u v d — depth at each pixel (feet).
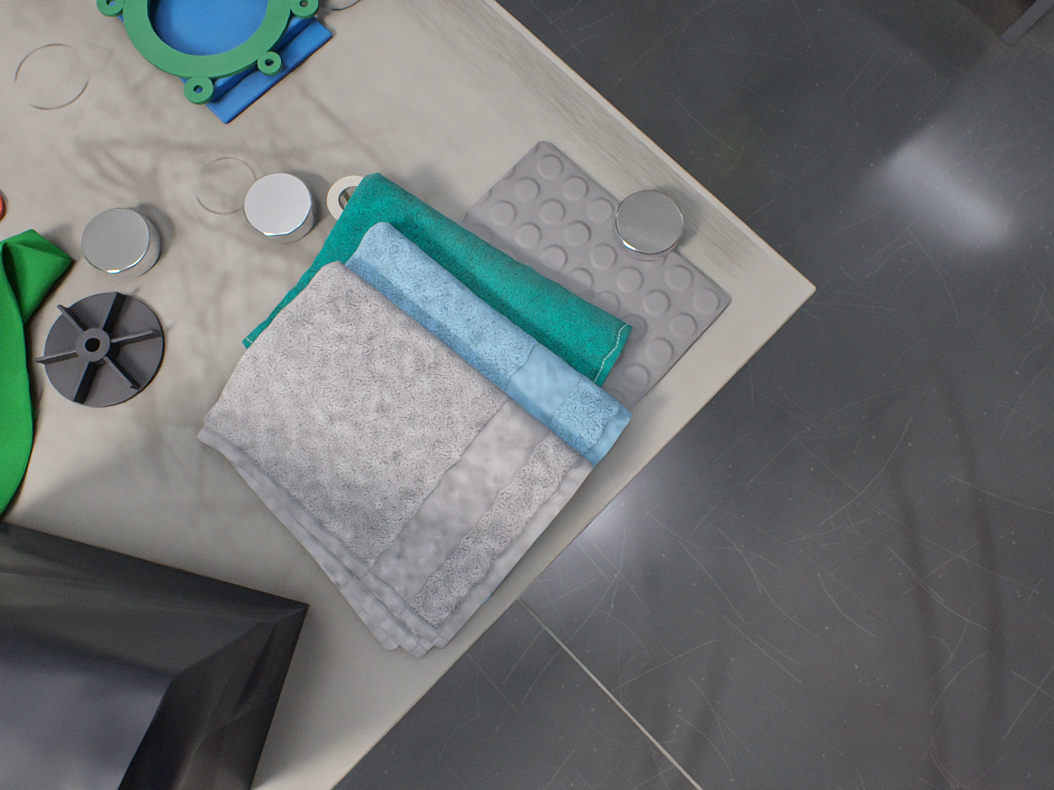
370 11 1.626
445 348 1.309
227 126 1.567
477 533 1.267
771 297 1.497
